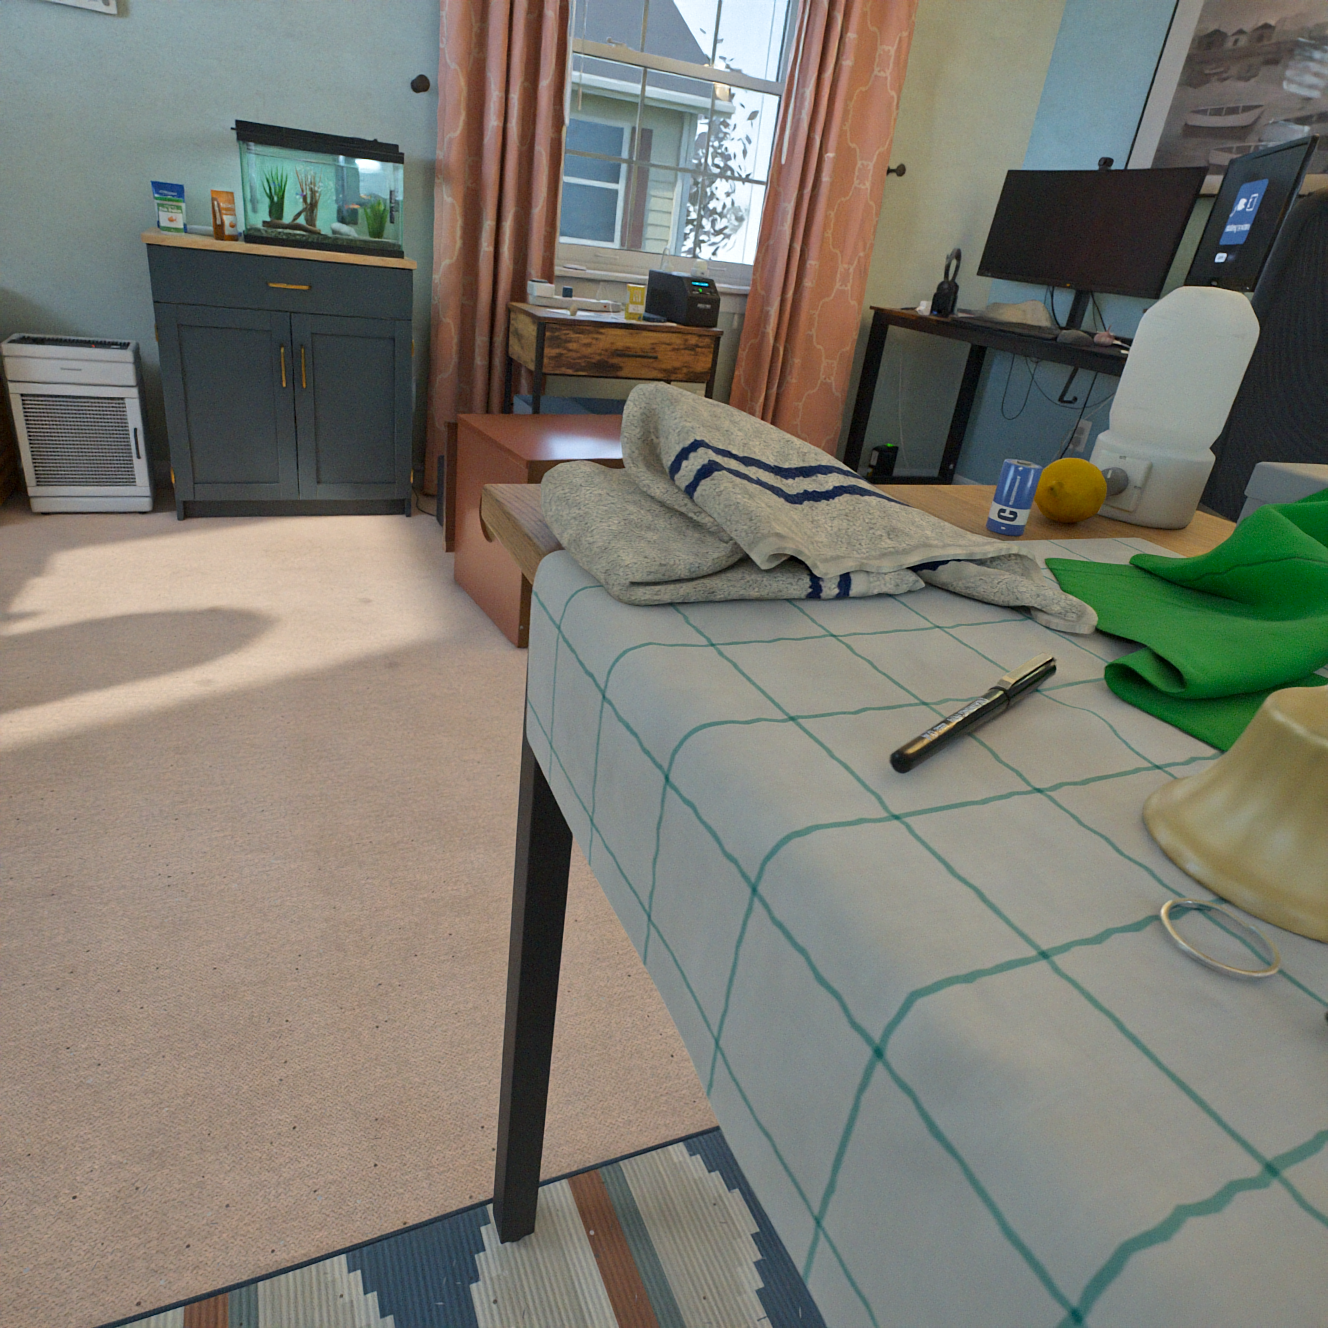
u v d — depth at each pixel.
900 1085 0.213
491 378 2.947
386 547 2.557
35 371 2.317
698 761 0.312
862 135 3.116
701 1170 0.957
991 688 0.364
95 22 2.294
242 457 2.539
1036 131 3.470
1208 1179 0.182
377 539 2.608
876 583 0.460
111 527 2.451
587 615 0.411
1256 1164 0.187
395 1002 1.116
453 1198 0.904
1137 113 3.084
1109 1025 0.217
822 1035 0.240
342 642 1.988
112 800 1.405
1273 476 0.593
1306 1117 0.200
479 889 1.320
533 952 0.702
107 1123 0.934
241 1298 0.799
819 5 2.827
